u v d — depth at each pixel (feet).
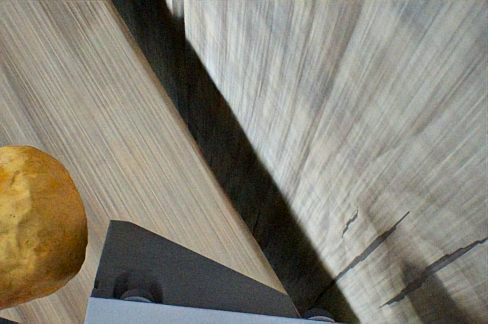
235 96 1.076
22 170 0.686
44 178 0.690
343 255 1.001
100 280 0.594
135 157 1.090
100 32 1.116
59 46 1.111
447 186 0.628
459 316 0.751
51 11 1.119
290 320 0.548
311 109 0.823
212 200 1.083
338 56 0.688
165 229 1.076
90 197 1.080
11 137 1.090
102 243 1.071
